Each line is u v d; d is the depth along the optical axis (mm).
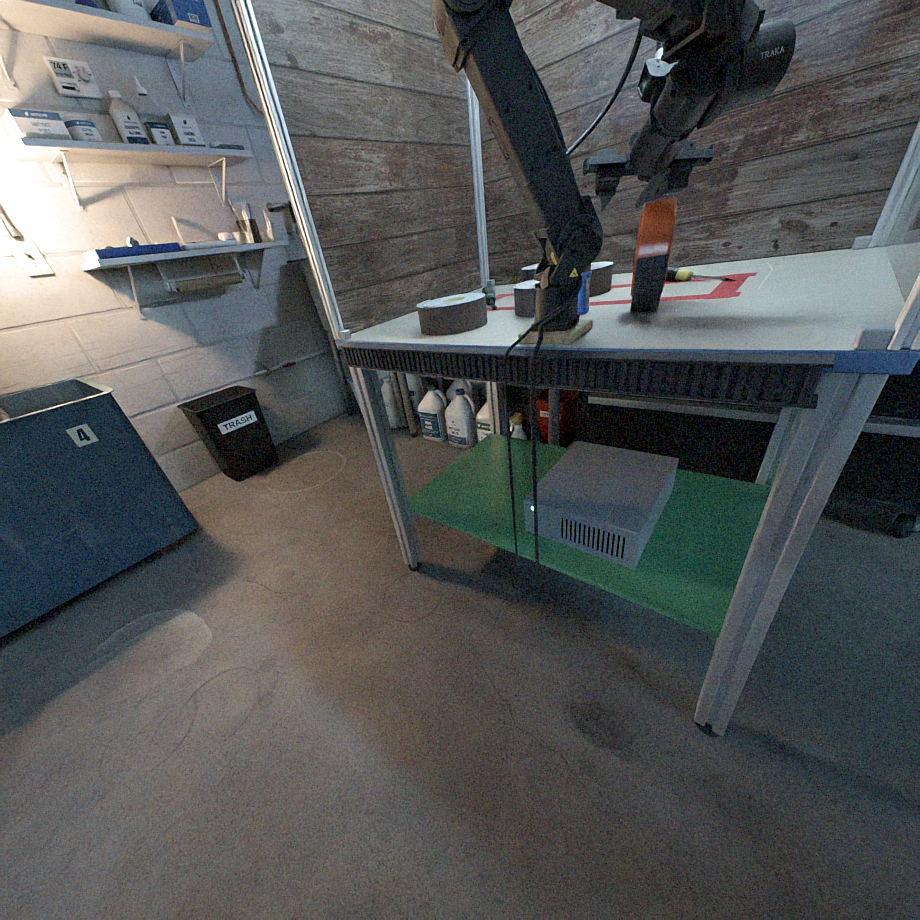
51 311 1478
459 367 630
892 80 648
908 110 652
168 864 718
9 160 1341
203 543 1526
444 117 957
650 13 432
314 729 863
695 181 831
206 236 1782
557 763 744
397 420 2184
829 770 692
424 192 959
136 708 980
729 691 667
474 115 1009
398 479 1046
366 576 1230
